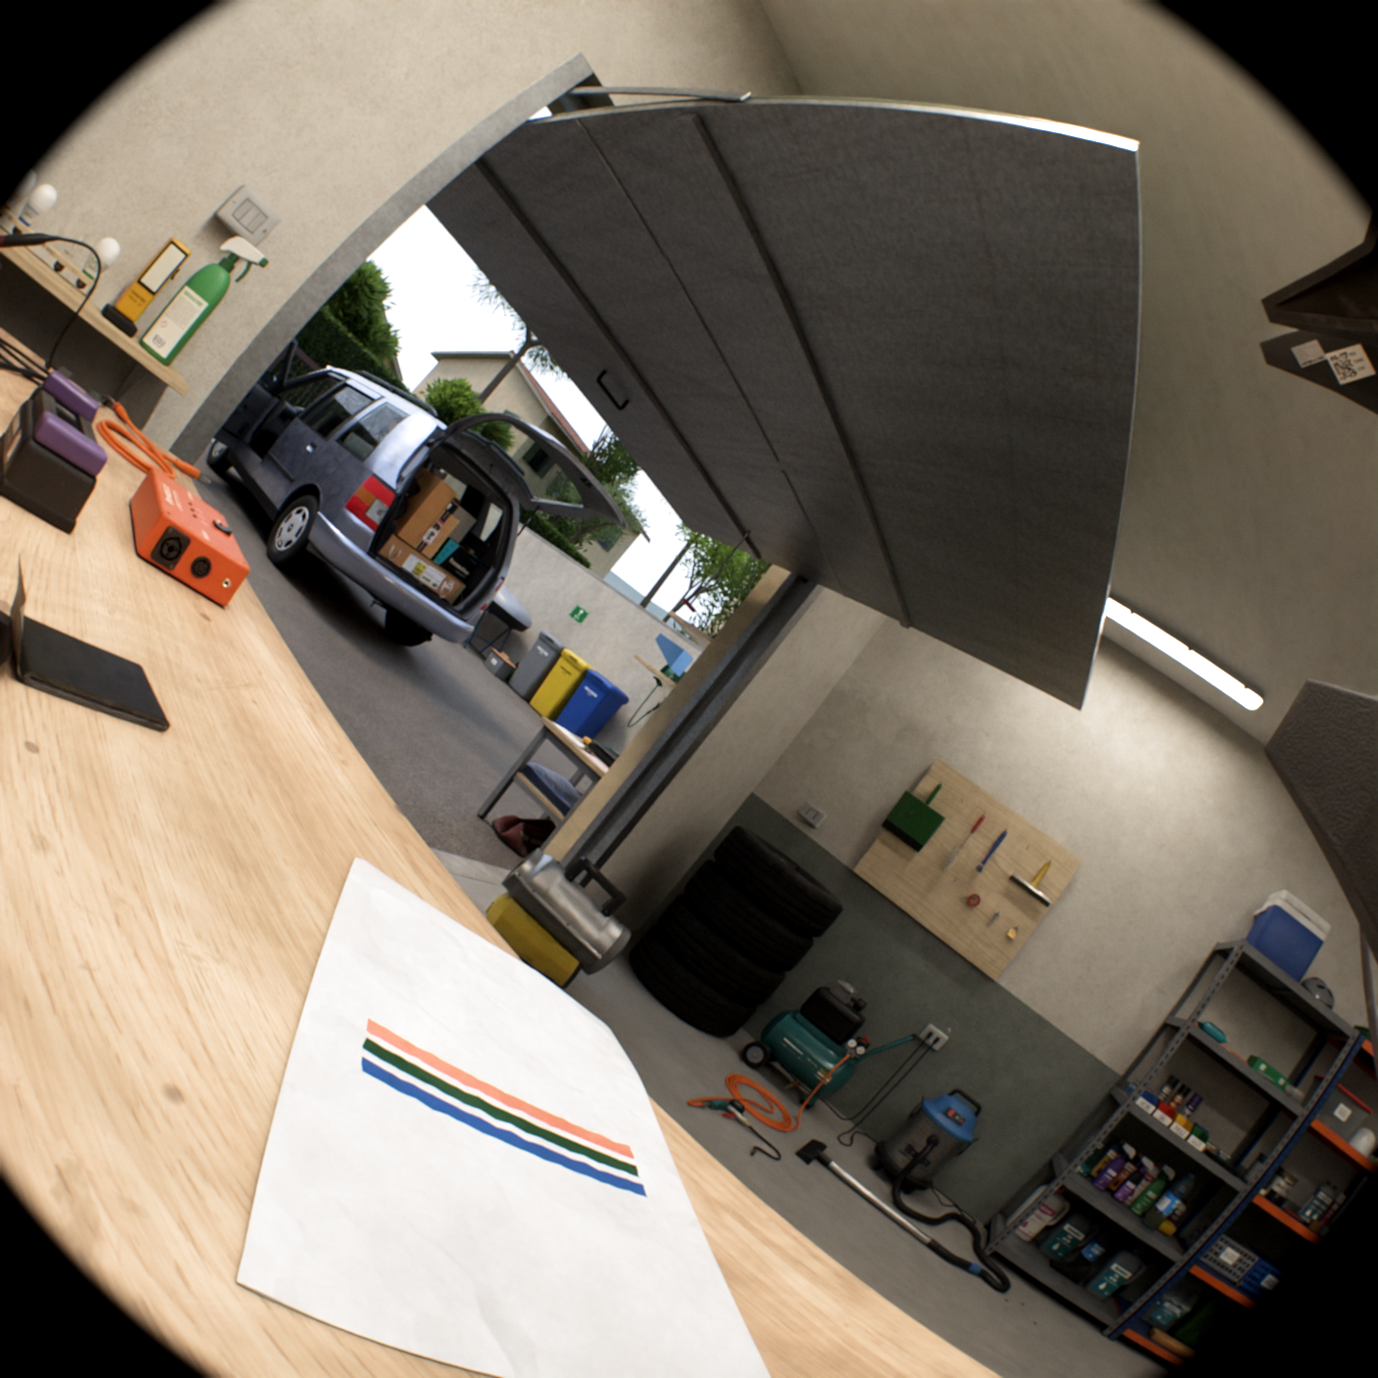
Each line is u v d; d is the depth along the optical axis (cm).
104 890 18.9
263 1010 21.0
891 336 149.7
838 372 176.2
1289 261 110.0
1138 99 103.7
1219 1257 197.4
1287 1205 209.0
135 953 17.9
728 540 360.7
